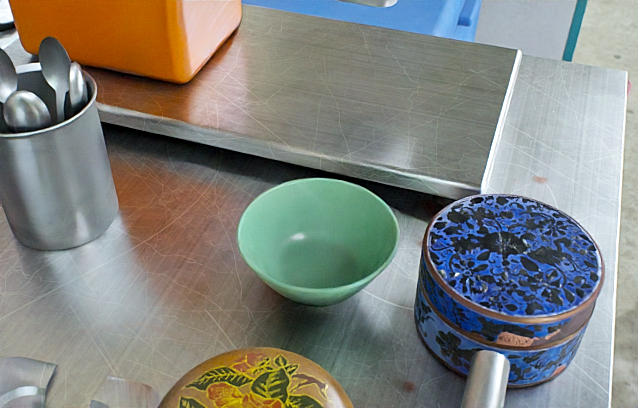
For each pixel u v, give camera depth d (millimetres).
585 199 532
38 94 495
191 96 579
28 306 456
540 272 396
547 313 375
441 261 402
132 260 485
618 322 1561
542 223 425
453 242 413
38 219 472
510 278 393
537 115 612
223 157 568
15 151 434
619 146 580
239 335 439
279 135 540
